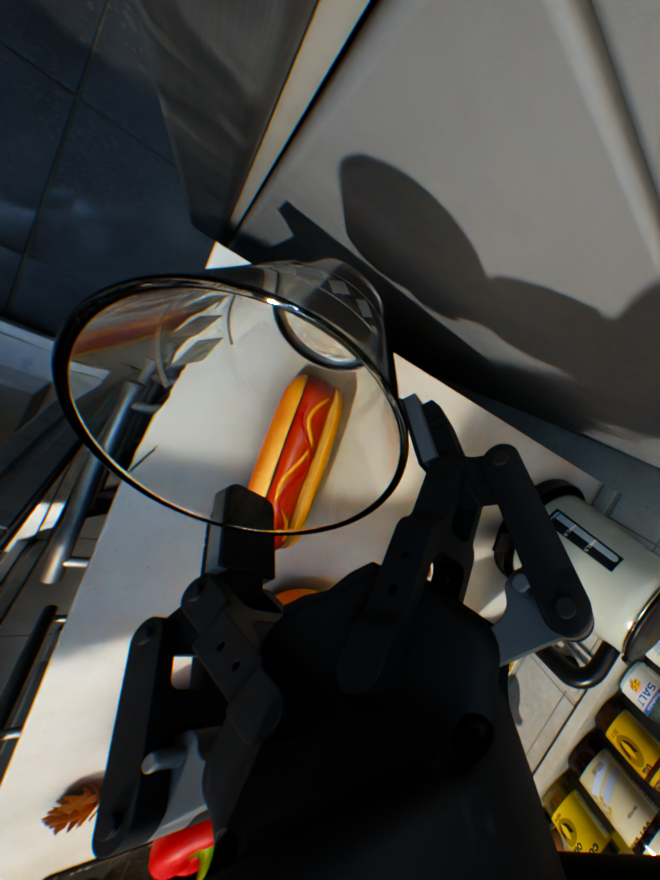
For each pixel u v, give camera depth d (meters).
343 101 0.130
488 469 0.104
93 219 0.669
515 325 0.263
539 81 0.086
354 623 0.083
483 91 0.096
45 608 0.426
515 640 0.086
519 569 0.094
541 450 0.469
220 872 0.059
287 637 0.096
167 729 0.097
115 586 0.245
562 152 0.101
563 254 0.147
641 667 0.553
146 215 0.706
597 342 0.214
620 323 0.178
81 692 0.260
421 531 0.094
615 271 0.140
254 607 0.124
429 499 0.104
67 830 0.269
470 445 0.389
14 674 0.355
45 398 0.634
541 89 0.087
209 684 0.116
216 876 0.056
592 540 0.421
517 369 0.401
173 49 0.154
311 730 0.082
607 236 0.124
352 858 0.051
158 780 0.090
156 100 0.656
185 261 0.765
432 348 0.587
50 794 0.277
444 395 0.342
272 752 0.082
